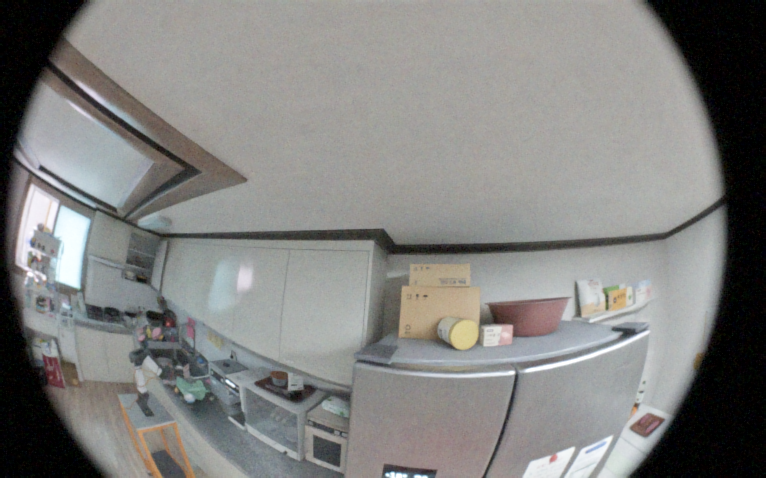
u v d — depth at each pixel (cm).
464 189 54.1
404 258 123.7
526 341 47.6
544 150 32.1
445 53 19.8
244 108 30.6
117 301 131.6
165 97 22.7
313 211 80.9
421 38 18.3
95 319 75.2
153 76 16.9
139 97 19.5
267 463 52.1
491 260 105.8
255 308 109.9
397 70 23.8
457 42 17.7
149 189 61.0
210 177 53.5
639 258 56.9
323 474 53.7
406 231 96.1
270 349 98.2
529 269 95.7
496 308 65.1
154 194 75.1
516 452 19.6
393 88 27.1
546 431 19.0
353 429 35.2
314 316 96.6
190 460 48.7
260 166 50.6
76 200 73.1
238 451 53.1
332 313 94.3
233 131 36.5
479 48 17.6
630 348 15.2
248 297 114.2
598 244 77.9
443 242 109.9
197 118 30.7
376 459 30.1
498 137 32.9
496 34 14.7
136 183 56.4
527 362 31.4
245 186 62.3
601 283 71.2
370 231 97.1
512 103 24.5
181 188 61.0
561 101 19.8
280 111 32.3
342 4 14.4
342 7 14.8
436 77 23.9
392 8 14.7
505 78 20.7
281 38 18.5
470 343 50.0
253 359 132.9
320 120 34.9
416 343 60.8
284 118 34.1
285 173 54.0
